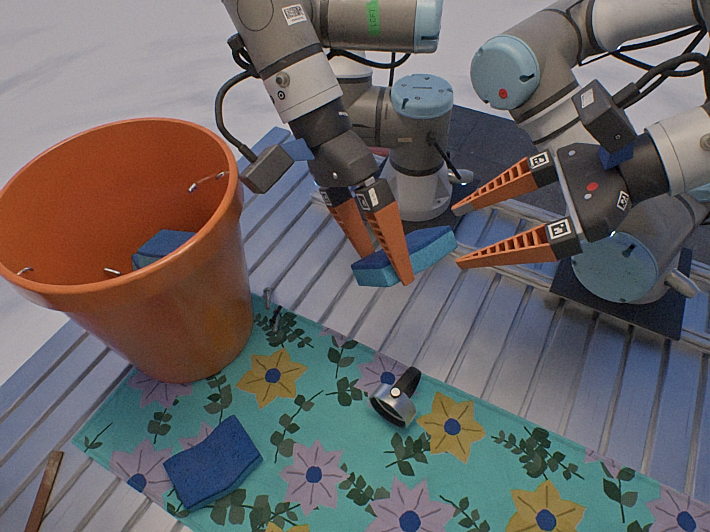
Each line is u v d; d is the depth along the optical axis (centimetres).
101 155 57.3
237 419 58.2
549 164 44.7
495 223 80.7
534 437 57.9
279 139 97.8
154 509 54.5
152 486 56.0
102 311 42.8
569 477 54.8
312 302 72.0
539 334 67.0
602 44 49.3
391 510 53.5
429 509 53.4
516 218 81.2
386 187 41.5
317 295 72.8
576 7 50.0
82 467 58.2
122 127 56.2
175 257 42.3
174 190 63.3
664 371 63.2
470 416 60.0
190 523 53.4
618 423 58.6
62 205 56.3
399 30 44.6
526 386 62.2
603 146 36.3
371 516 53.2
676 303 66.1
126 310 45.2
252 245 79.7
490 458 56.6
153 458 58.1
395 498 54.3
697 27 44.8
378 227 43.4
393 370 64.4
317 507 54.0
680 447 56.3
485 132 220.4
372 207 41.4
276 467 57.0
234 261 53.7
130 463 57.8
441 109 64.4
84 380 65.2
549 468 55.6
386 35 45.2
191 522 53.4
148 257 58.5
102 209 60.9
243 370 65.3
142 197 63.2
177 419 61.2
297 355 66.4
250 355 66.7
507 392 61.8
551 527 51.6
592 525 51.5
